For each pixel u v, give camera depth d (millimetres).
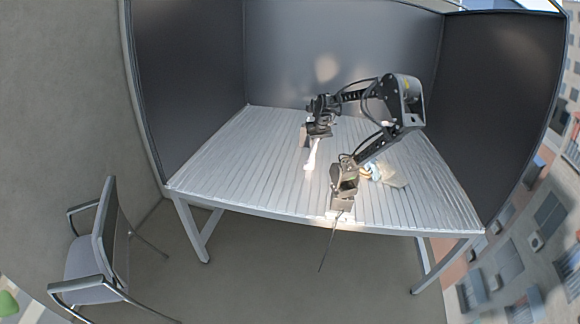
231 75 1446
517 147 509
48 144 694
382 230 775
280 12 1340
